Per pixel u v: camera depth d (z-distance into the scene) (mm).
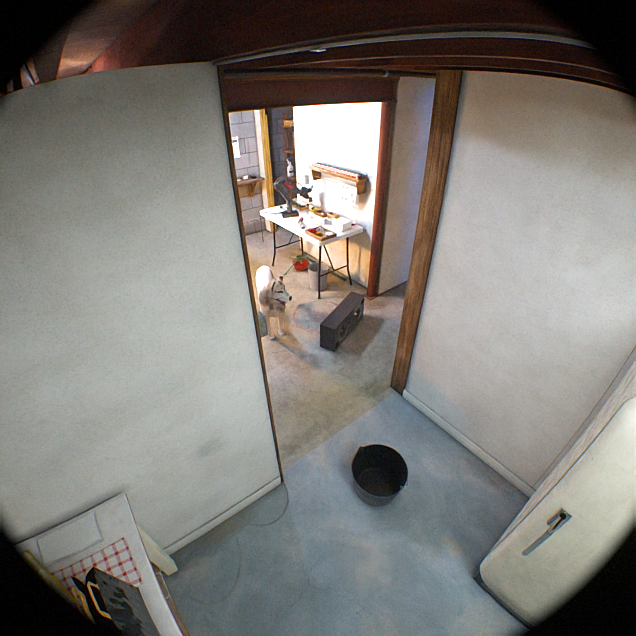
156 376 1155
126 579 1001
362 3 400
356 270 3951
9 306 769
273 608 1504
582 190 1175
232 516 1893
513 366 1724
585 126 1075
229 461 1646
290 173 5096
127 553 1074
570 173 1187
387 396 2618
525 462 1865
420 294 2066
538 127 1213
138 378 1113
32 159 668
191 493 1580
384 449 2037
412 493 1988
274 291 2790
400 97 2656
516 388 1754
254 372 1456
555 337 1480
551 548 1035
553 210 1294
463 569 1617
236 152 4564
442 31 352
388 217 3274
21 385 869
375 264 3519
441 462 2149
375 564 1669
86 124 706
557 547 1010
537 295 1485
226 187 999
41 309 825
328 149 3555
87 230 816
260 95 2035
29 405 908
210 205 995
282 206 4074
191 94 816
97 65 2082
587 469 852
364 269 3826
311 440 2314
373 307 3609
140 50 1196
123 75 702
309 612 1489
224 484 1714
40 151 671
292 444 2291
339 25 445
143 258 943
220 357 1297
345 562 1684
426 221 1828
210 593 1552
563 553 993
